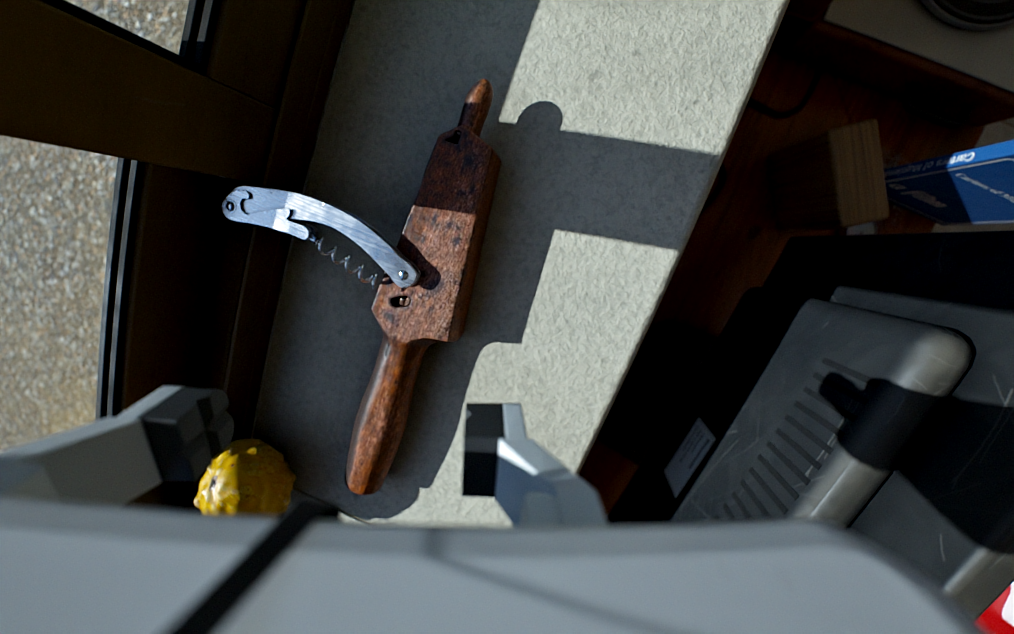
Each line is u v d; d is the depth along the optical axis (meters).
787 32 0.437
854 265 0.306
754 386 0.317
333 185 0.247
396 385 0.237
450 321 0.222
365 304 0.259
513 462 0.079
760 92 0.454
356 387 0.272
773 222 0.480
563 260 0.233
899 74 0.386
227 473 0.232
